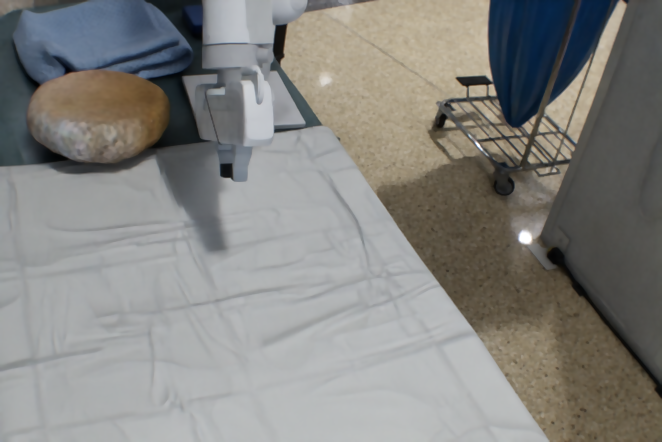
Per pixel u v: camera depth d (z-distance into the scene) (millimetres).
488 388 901
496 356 1953
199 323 914
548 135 2947
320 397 856
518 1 2300
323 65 3088
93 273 948
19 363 808
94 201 1060
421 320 981
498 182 2515
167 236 1029
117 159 1092
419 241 2282
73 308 894
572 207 2230
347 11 3590
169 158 1172
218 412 814
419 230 2325
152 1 1644
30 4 3196
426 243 2280
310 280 1008
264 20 860
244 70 828
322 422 828
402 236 1118
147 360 853
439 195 2489
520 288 2185
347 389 872
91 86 1138
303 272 1018
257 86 797
